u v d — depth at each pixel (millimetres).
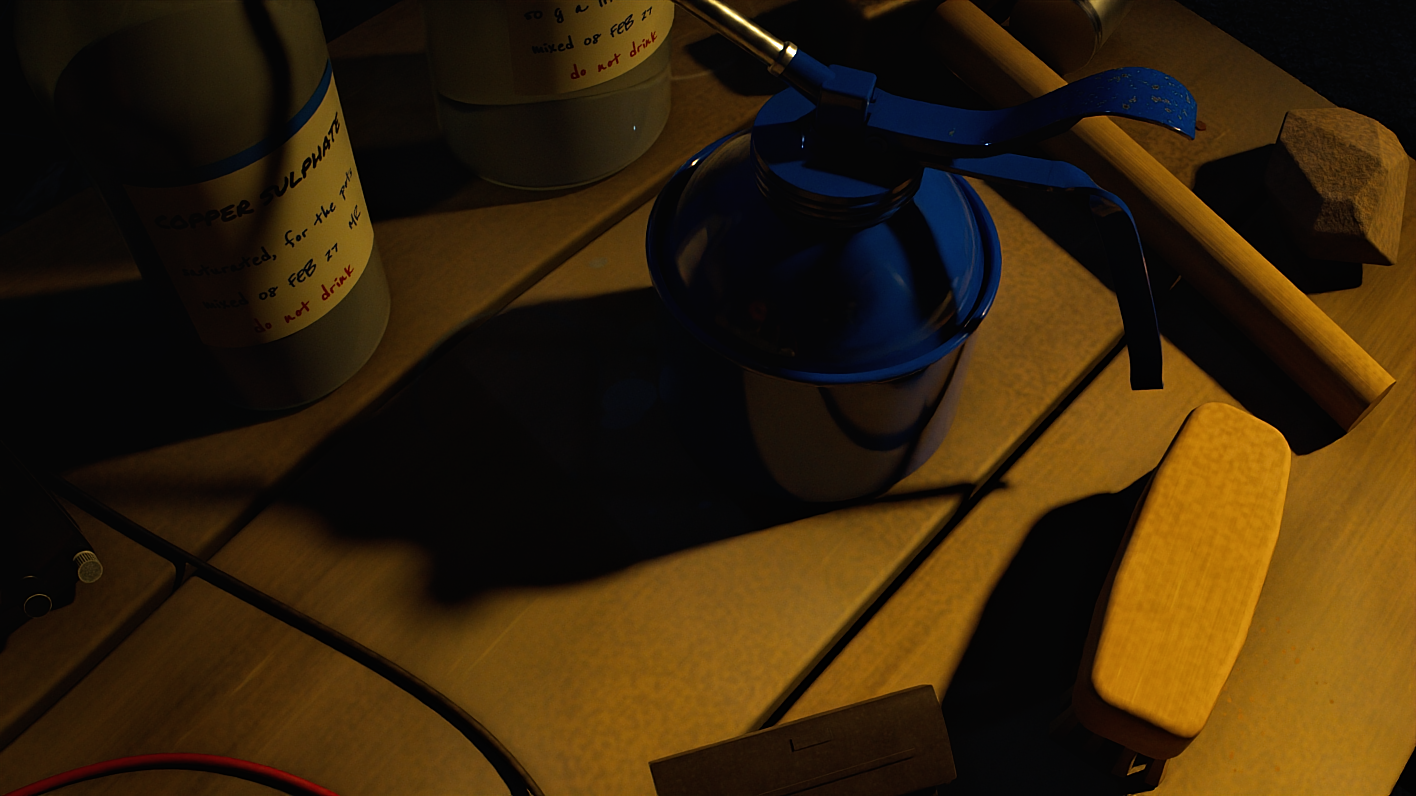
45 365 304
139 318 322
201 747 278
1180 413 429
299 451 323
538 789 302
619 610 335
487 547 330
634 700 325
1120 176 439
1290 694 391
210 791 274
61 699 268
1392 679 406
